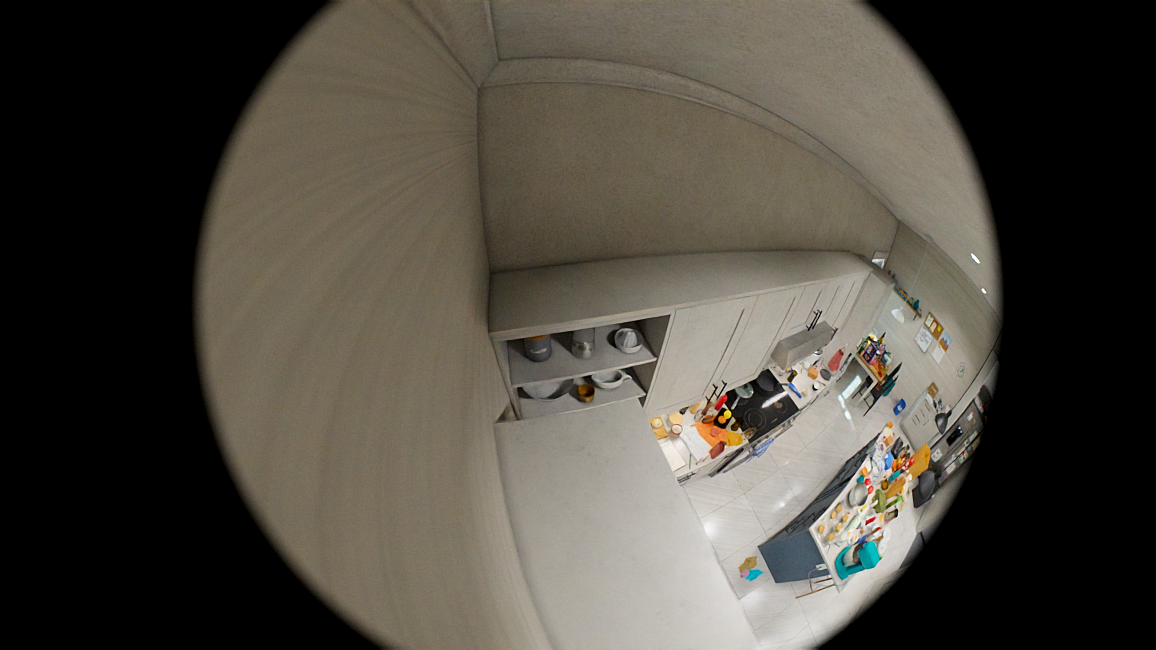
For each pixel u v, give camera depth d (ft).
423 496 0.475
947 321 4.120
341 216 0.344
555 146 2.699
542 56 1.811
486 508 0.952
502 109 2.246
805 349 4.834
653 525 1.291
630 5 0.753
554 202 3.112
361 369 0.400
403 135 0.600
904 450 3.258
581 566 1.043
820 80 0.875
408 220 0.749
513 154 2.613
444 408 0.895
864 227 5.774
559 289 3.145
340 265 0.354
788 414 6.268
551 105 2.380
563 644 0.501
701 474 6.898
